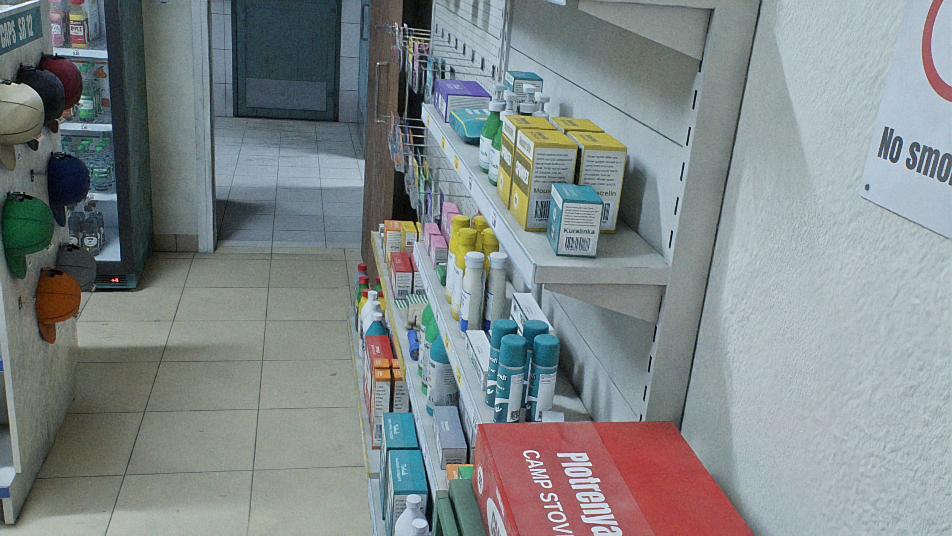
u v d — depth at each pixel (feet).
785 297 3.579
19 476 8.625
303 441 10.271
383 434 8.377
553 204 4.305
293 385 11.490
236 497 9.187
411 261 10.532
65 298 8.904
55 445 9.815
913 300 2.851
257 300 13.953
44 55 8.939
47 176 9.159
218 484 9.372
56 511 8.765
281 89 26.489
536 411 5.110
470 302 6.088
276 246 16.334
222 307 13.596
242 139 23.970
